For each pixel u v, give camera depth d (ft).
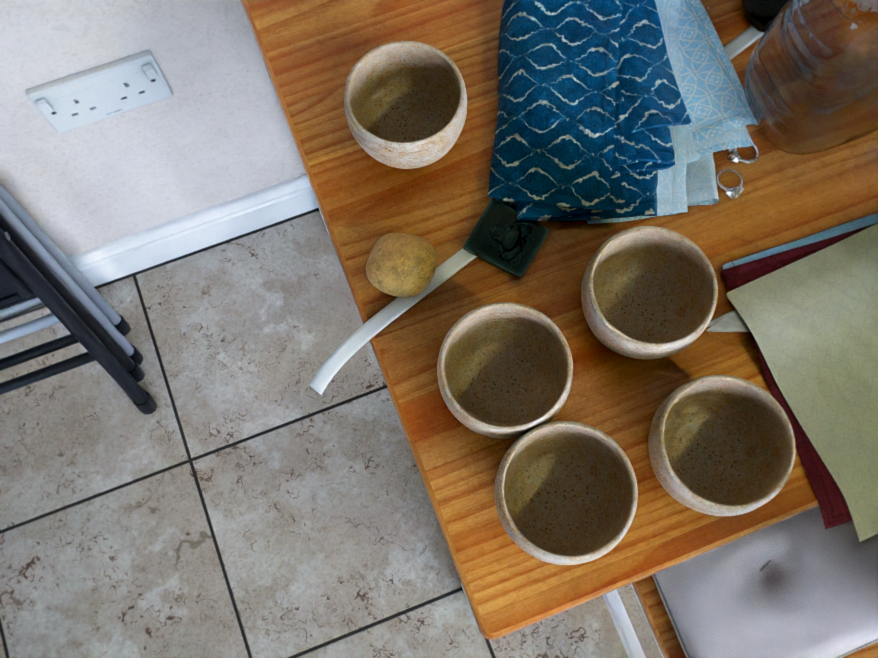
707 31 2.310
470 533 1.977
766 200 2.211
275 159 4.337
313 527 4.362
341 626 4.226
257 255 4.785
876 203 2.207
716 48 2.300
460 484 2.009
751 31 2.352
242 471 4.445
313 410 4.534
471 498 2.000
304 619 4.237
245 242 4.807
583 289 1.954
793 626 2.712
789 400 2.050
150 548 4.337
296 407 4.539
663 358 2.093
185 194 4.324
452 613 4.241
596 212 2.166
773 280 2.118
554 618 4.232
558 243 2.180
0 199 3.338
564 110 2.165
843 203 2.207
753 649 2.693
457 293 2.143
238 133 4.014
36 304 4.092
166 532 4.359
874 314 2.078
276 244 4.803
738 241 2.179
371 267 2.058
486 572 1.952
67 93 3.302
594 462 1.945
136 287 4.738
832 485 1.996
